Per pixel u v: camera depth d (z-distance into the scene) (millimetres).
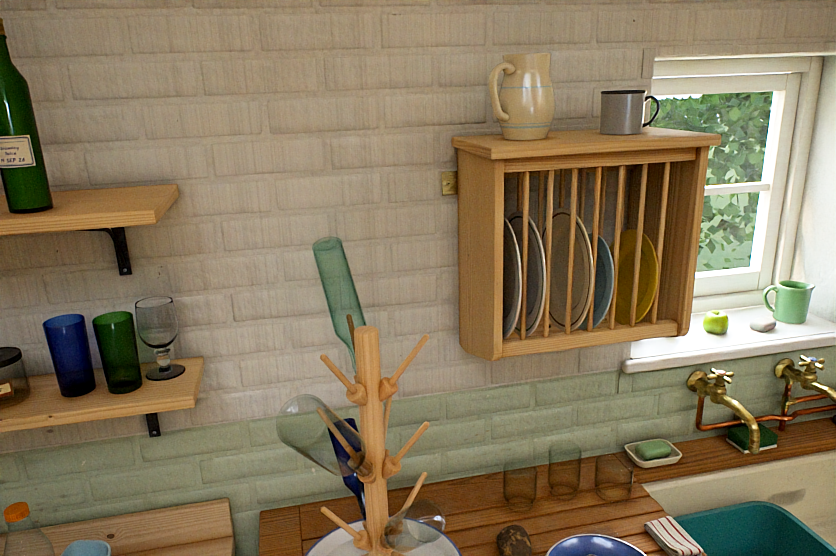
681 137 1125
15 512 1112
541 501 1446
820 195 1720
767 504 1560
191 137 1183
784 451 1614
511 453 1551
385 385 1065
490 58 1258
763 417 1657
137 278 1235
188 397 1134
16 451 1285
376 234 1313
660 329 1268
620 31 1301
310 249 1295
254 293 1294
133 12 1103
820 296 1752
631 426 1608
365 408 1078
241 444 1387
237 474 1406
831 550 1405
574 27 1278
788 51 1397
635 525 1352
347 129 1239
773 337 1637
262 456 1406
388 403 1185
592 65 1308
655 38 1321
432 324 1402
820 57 1662
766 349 1597
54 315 1221
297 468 1436
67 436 1296
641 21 1304
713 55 1365
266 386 1362
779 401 1693
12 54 1080
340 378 1017
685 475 1565
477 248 1221
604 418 1582
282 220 1263
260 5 1141
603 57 1308
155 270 1238
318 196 1265
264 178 1234
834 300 1708
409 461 1494
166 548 1389
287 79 1188
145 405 1120
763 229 1820
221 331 1302
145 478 1360
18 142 915
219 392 1343
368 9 1185
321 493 1468
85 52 1103
